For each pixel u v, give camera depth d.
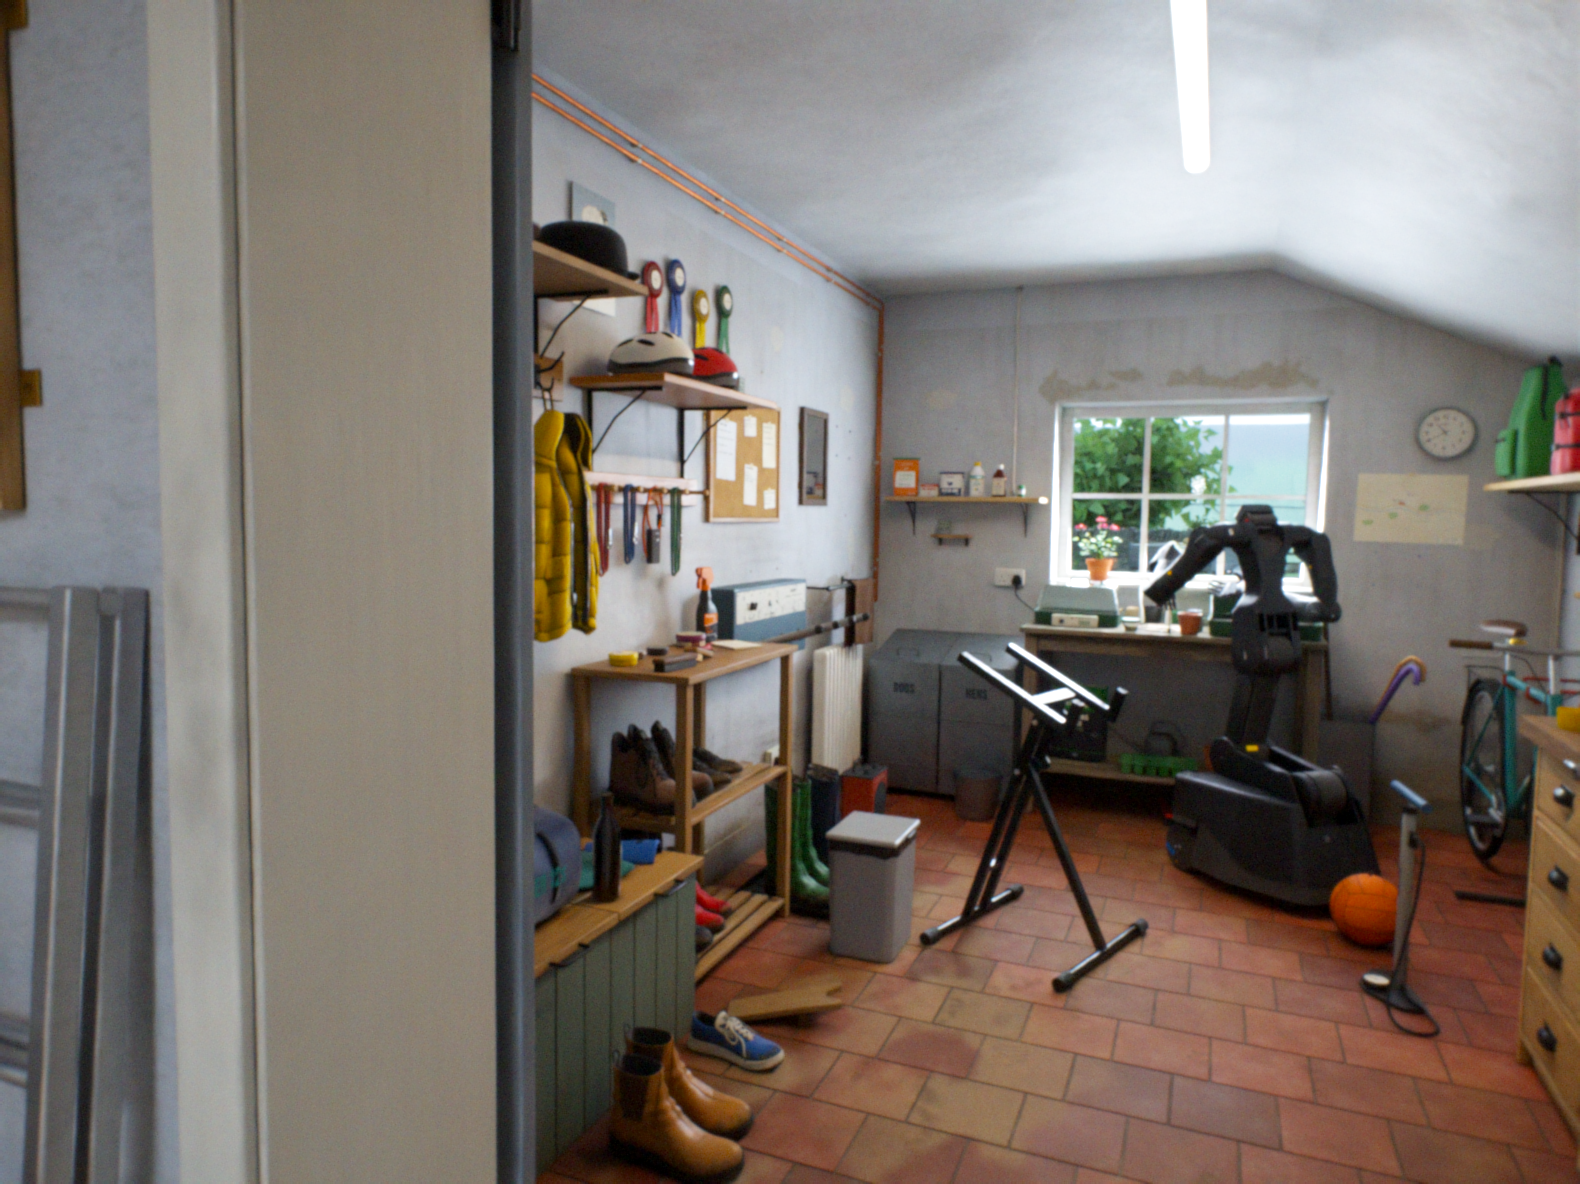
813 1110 2.323
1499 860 4.128
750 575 3.936
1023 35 2.431
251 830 0.709
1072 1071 2.510
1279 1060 2.571
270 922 0.717
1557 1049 2.302
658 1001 2.510
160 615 0.732
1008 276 4.873
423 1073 0.867
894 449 5.373
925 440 5.309
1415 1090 2.451
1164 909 3.554
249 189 0.678
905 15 2.343
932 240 4.252
